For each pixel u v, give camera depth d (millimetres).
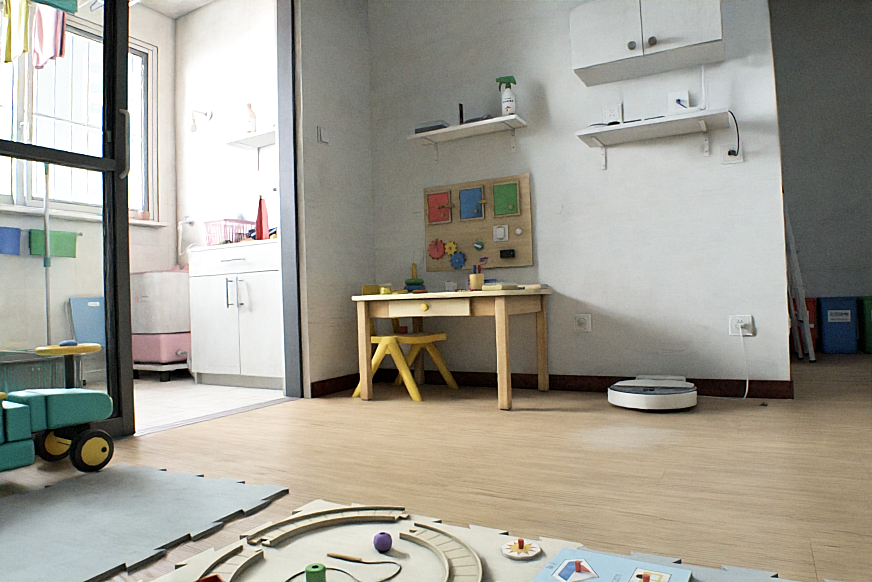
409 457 1640
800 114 3934
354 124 3107
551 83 2720
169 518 1172
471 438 1839
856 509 1088
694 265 2415
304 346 2742
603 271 2607
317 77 2851
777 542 972
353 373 3022
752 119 2297
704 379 2386
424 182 3071
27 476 1508
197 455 1718
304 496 1329
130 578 923
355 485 1401
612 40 2342
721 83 2353
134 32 3839
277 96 2826
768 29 2259
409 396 2689
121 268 1978
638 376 2452
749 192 2307
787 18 3959
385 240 3198
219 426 2133
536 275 2765
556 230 2715
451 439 1836
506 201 2812
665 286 2474
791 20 3947
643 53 2292
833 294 3847
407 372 2592
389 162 3182
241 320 3107
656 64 2380
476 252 2906
